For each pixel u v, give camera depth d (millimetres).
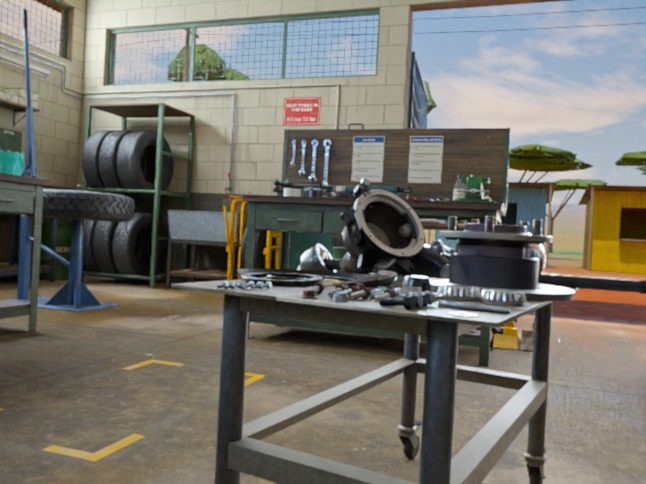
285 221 3435
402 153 3775
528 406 1269
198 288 924
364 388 1455
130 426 1864
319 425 1973
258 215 3492
